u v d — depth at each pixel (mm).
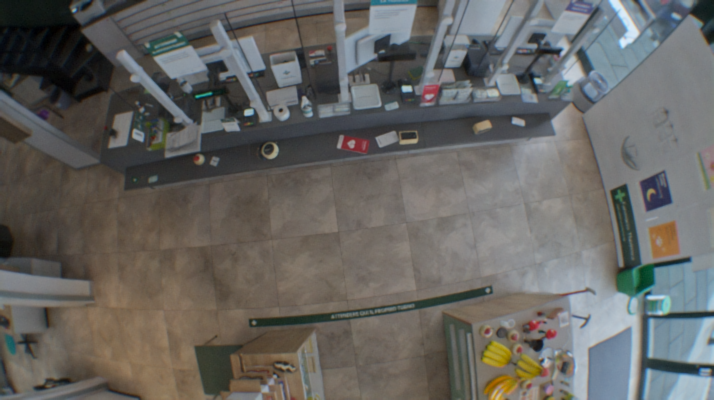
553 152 3013
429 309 2650
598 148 2910
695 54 1253
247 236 2835
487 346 1666
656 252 2069
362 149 2257
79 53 3086
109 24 2681
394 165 2990
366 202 2904
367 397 2449
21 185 3014
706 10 1023
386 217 2867
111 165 2167
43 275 2258
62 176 3028
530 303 1950
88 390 2019
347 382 2490
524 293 2442
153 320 2614
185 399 2407
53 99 3100
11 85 2669
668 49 1570
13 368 2215
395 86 2149
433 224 2844
